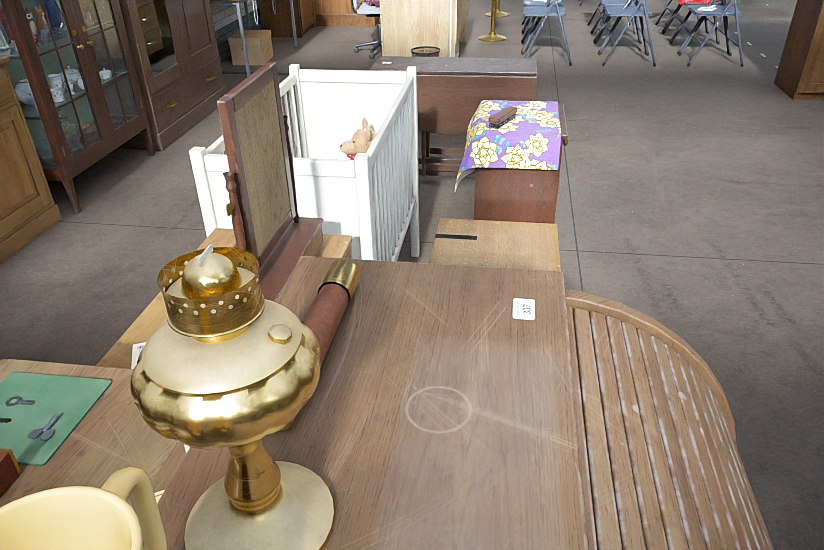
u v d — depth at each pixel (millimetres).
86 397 1177
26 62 3326
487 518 631
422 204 3783
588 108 5182
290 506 611
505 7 8847
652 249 3288
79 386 1202
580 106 5229
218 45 6566
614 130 4747
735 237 3373
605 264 3176
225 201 2107
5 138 3296
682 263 3169
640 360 922
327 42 7327
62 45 3559
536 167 2593
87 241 3485
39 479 1027
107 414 1144
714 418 937
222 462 698
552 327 887
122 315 2898
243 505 584
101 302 2989
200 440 473
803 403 2348
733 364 2532
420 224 3572
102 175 4236
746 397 2378
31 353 2684
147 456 1060
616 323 980
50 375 1231
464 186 3983
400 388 790
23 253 3388
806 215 3560
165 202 3876
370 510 642
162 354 489
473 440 716
